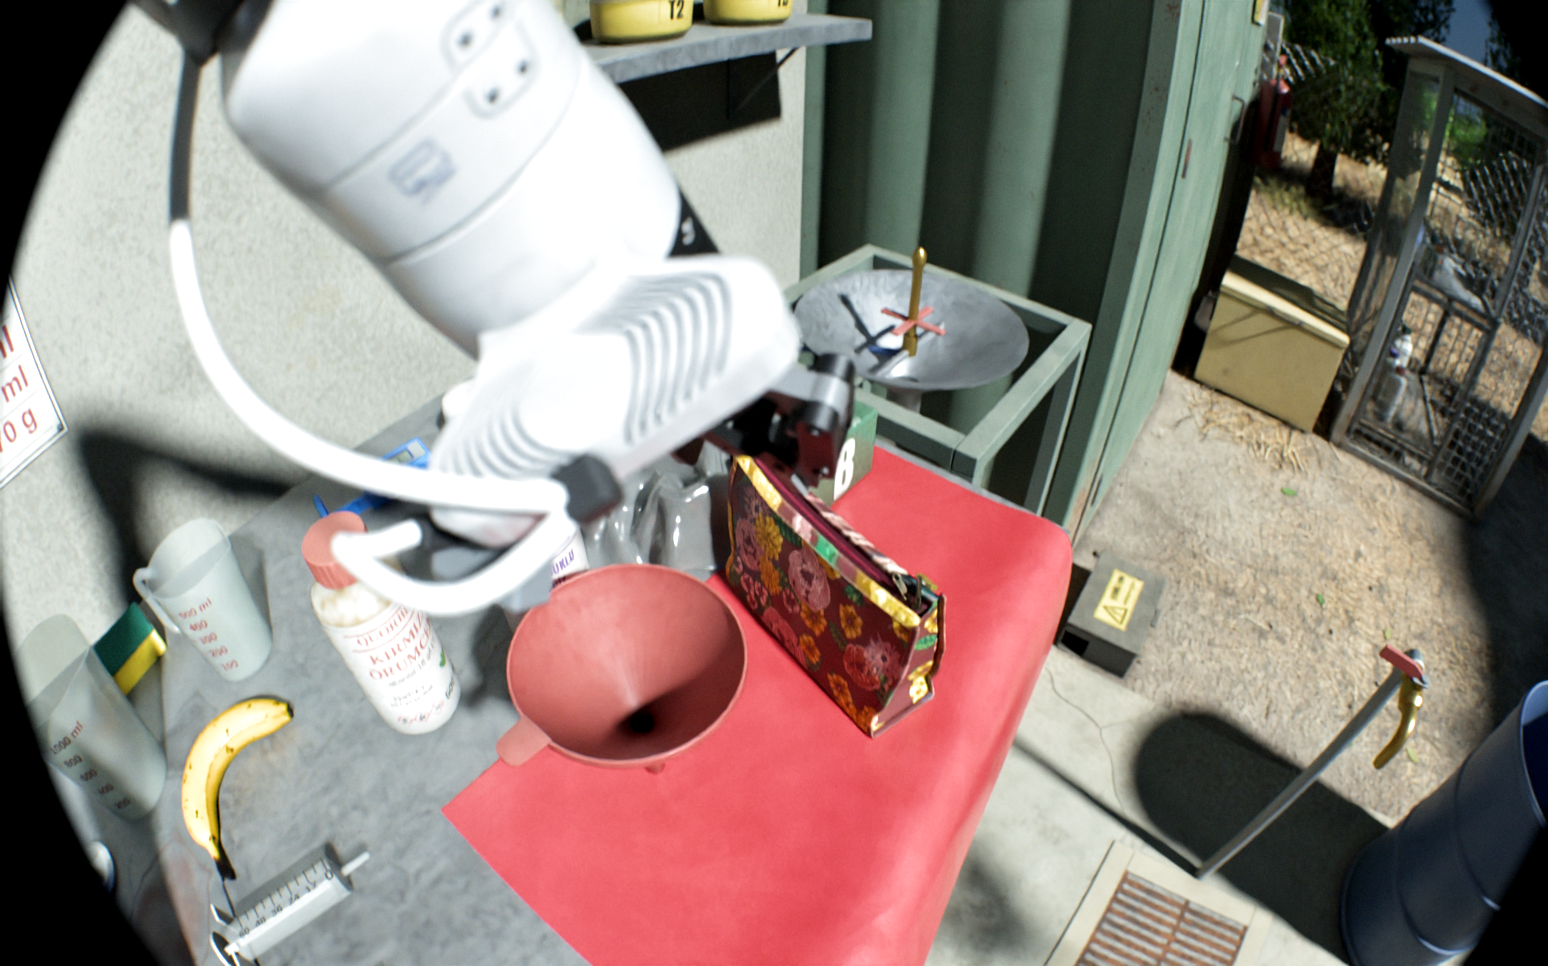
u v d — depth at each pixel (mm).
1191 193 1461
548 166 135
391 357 824
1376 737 1336
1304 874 1104
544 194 137
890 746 505
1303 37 4125
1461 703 1360
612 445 148
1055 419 1161
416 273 139
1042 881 1182
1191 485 2070
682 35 794
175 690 464
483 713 507
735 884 421
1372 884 941
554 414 145
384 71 95
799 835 450
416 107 104
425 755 472
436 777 459
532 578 185
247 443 681
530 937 377
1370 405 2292
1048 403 1366
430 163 115
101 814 341
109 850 319
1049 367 964
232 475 674
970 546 662
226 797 402
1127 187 1041
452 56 103
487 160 123
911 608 453
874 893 414
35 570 437
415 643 445
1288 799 918
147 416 548
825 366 231
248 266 605
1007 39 1032
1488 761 744
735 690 398
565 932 382
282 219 620
